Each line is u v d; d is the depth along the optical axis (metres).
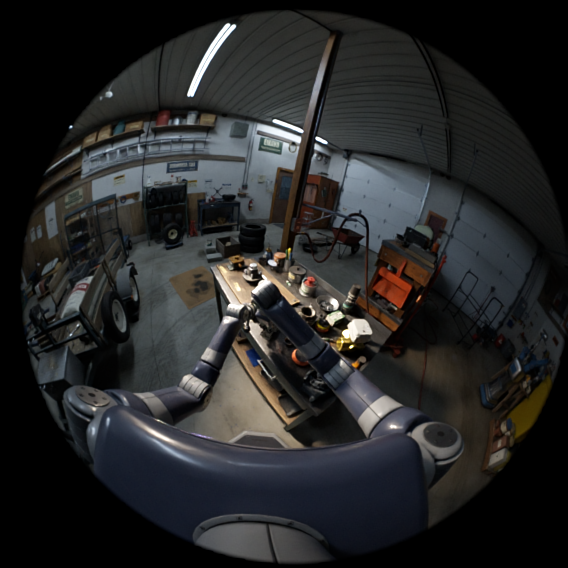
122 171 1.658
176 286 2.079
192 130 2.300
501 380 0.731
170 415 0.174
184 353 1.325
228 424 0.921
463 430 0.690
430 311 2.915
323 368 0.392
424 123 1.243
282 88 1.482
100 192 1.429
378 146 3.419
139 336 1.246
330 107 2.023
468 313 3.131
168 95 0.857
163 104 1.088
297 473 0.055
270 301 0.415
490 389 0.873
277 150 4.182
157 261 2.496
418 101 0.777
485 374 1.369
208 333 1.613
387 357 1.770
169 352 1.267
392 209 4.506
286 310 0.411
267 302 0.410
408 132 1.866
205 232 4.087
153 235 3.259
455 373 1.515
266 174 4.546
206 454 0.055
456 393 1.212
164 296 1.855
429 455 0.065
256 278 1.039
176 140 2.218
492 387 0.853
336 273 3.391
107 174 1.339
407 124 1.589
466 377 1.413
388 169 4.086
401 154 3.246
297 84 1.318
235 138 3.183
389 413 0.188
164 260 2.574
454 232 3.103
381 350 1.859
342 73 0.826
